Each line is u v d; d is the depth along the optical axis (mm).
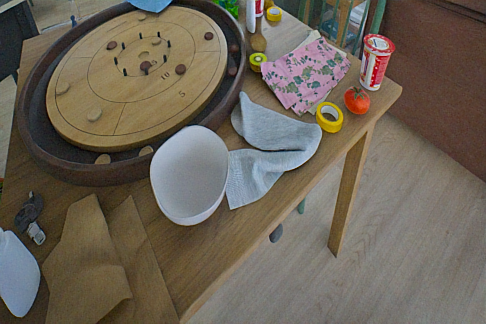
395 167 1261
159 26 918
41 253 431
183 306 372
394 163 1276
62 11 2738
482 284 921
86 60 789
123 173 502
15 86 1868
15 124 646
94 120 607
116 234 444
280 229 488
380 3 1024
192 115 613
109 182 508
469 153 1139
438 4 1076
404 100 1338
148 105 635
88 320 336
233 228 444
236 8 998
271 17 950
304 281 954
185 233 442
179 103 634
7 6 1179
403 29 1222
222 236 436
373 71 642
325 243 1040
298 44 835
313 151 526
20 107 629
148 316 360
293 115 620
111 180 505
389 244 1026
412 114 1319
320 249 1026
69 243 421
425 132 1283
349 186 832
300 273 972
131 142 557
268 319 883
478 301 888
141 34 857
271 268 988
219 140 503
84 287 365
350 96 605
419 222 1078
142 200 488
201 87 673
